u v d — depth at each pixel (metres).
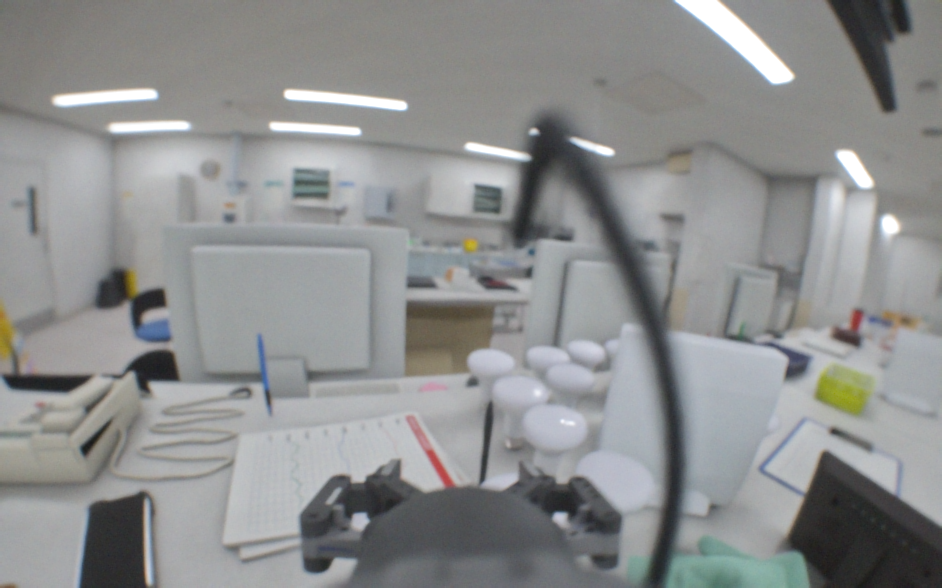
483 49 1.942
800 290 3.348
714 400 0.313
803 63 1.258
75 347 2.054
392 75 2.407
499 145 4.706
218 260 0.478
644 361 0.337
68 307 2.605
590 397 0.644
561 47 1.811
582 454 0.462
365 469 0.369
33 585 0.097
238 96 2.583
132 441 0.306
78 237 2.740
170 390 0.796
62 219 2.411
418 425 0.479
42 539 0.134
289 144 4.413
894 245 4.226
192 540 0.219
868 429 0.494
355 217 5.118
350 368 0.624
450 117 3.529
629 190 4.829
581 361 0.604
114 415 0.294
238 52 1.748
